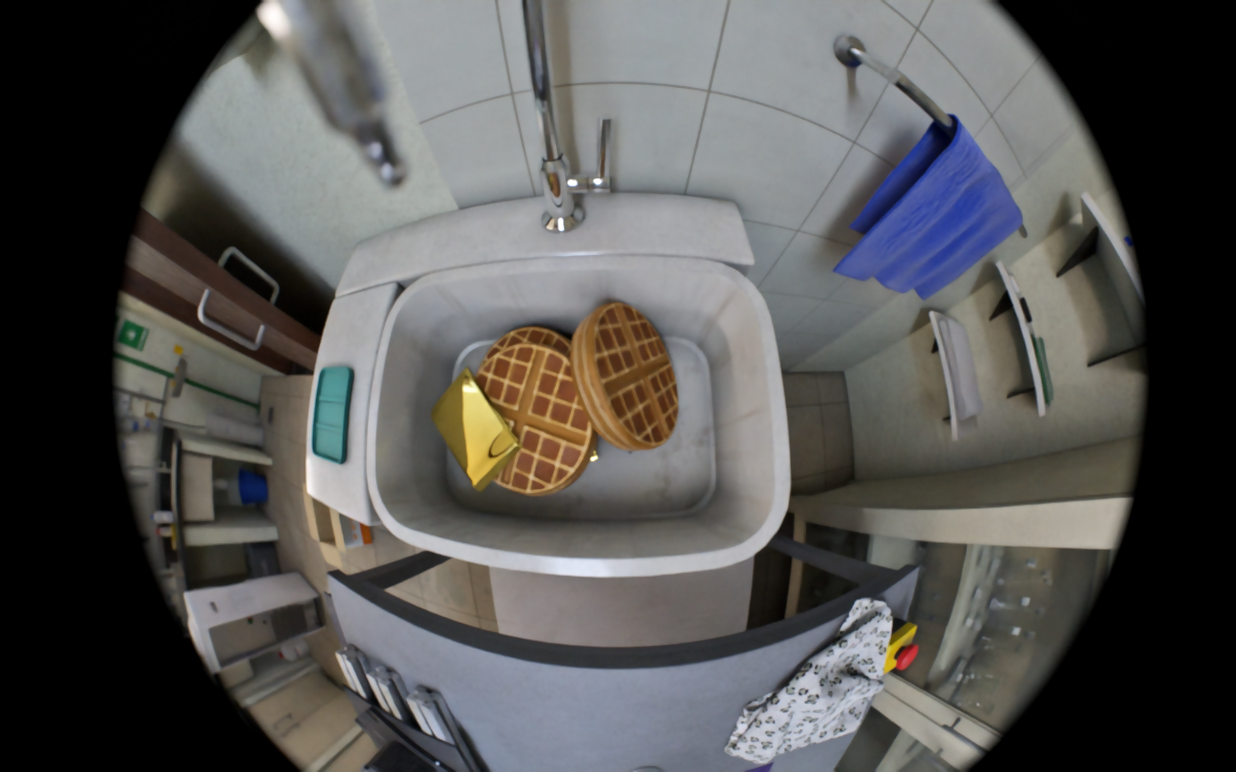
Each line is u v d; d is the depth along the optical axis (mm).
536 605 690
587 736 144
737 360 354
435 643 176
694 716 161
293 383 1022
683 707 168
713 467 419
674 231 326
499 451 317
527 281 319
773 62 142
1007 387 282
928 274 275
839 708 113
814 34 89
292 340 274
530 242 315
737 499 324
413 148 212
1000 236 122
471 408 330
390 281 301
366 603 173
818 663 162
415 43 80
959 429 395
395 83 114
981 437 377
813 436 1107
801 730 106
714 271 312
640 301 372
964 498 263
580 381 301
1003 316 286
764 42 121
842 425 1125
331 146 135
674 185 338
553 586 716
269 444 857
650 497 405
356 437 238
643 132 258
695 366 462
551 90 158
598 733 147
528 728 141
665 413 371
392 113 149
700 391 452
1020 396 227
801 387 1167
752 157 278
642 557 232
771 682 176
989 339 356
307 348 317
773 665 186
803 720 115
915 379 729
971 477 335
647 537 297
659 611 705
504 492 395
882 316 647
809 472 1063
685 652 218
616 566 225
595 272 312
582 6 98
